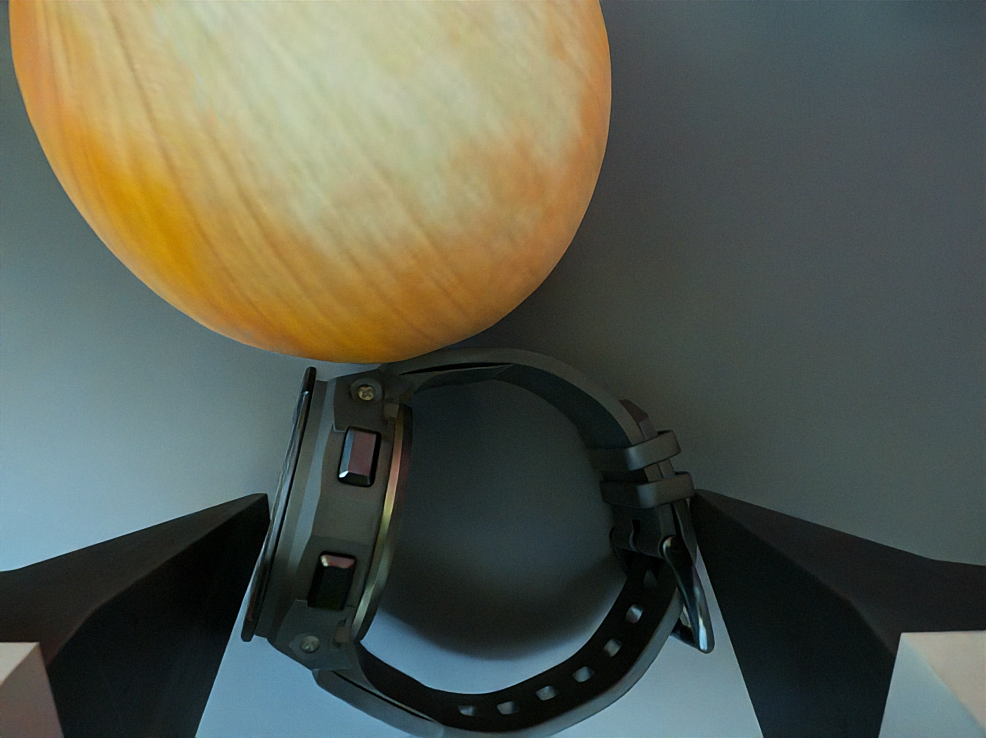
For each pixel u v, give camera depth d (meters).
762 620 0.090
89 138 0.068
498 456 0.141
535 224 0.084
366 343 0.089
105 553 0.086
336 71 0.063
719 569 0.107
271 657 0.136
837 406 0.143
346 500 0.091
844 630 0.069
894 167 0.151
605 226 0.149
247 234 0.071
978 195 0.150
